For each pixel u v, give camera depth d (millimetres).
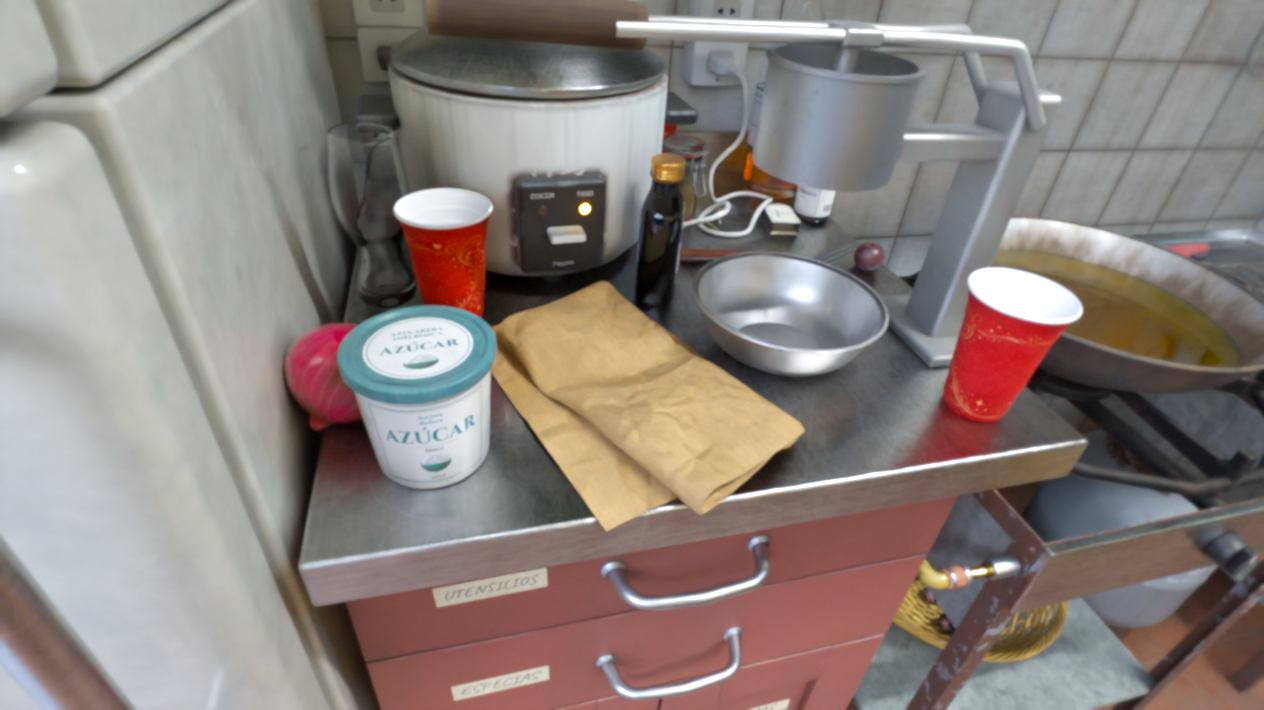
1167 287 938
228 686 369
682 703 698
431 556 400
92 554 290
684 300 657
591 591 534
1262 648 1237
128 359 249
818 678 751
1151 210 1270
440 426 399
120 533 288
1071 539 664
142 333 259
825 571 612
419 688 553
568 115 543
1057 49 1009
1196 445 753
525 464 457
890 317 638
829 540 582
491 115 535
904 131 457
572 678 608
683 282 687
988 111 521
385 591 409
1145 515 1153
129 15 272
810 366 521
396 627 497
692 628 611
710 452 448
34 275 217
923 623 1157
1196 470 1005
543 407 504
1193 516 703
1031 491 1705
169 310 300
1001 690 1070
